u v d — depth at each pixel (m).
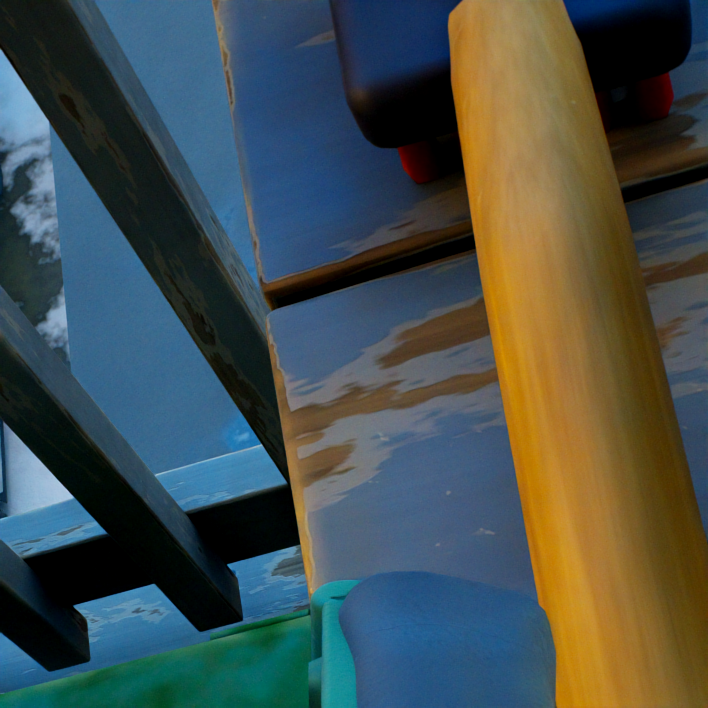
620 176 0.295
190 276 0.798
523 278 0.233
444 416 0.287
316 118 0.326
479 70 0.256
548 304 0.229
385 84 0.273
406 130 0.281
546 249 0.232
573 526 0.219
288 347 0.305
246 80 0.337
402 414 0.290
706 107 0.295
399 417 0.290
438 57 0.270
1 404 0.880
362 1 0.278
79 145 0.706
